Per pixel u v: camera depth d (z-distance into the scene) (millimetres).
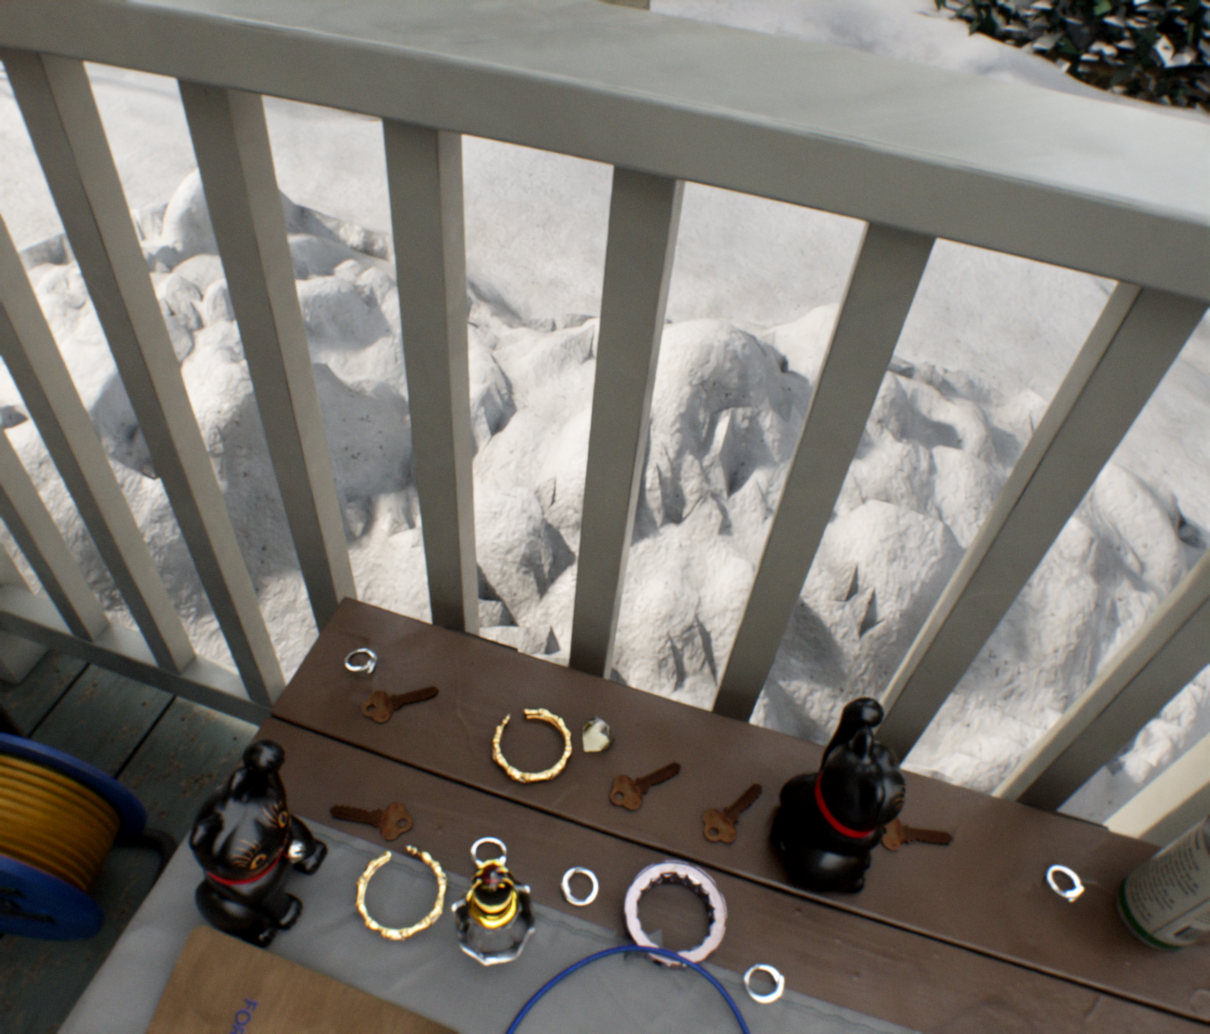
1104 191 329
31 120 512
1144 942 530
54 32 419
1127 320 396
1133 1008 504
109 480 811
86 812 846
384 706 609
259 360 596
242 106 476
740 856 556
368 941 502
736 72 381
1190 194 333
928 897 545
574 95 365
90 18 408
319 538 722
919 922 533
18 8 416
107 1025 458
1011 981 512
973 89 392
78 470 771
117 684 1168
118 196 567
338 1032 467
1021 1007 502
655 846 558
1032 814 589
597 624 684
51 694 1149
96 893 979
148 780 1078
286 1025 461
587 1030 479
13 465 847
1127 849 575
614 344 496
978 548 534
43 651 1182
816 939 523
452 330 535
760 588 598
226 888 461
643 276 460
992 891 550
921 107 371
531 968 499
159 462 721
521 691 629
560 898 530
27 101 503
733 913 530
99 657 1053
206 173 500
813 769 602
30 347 680
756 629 629
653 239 444
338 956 495
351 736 594
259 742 458
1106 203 329
